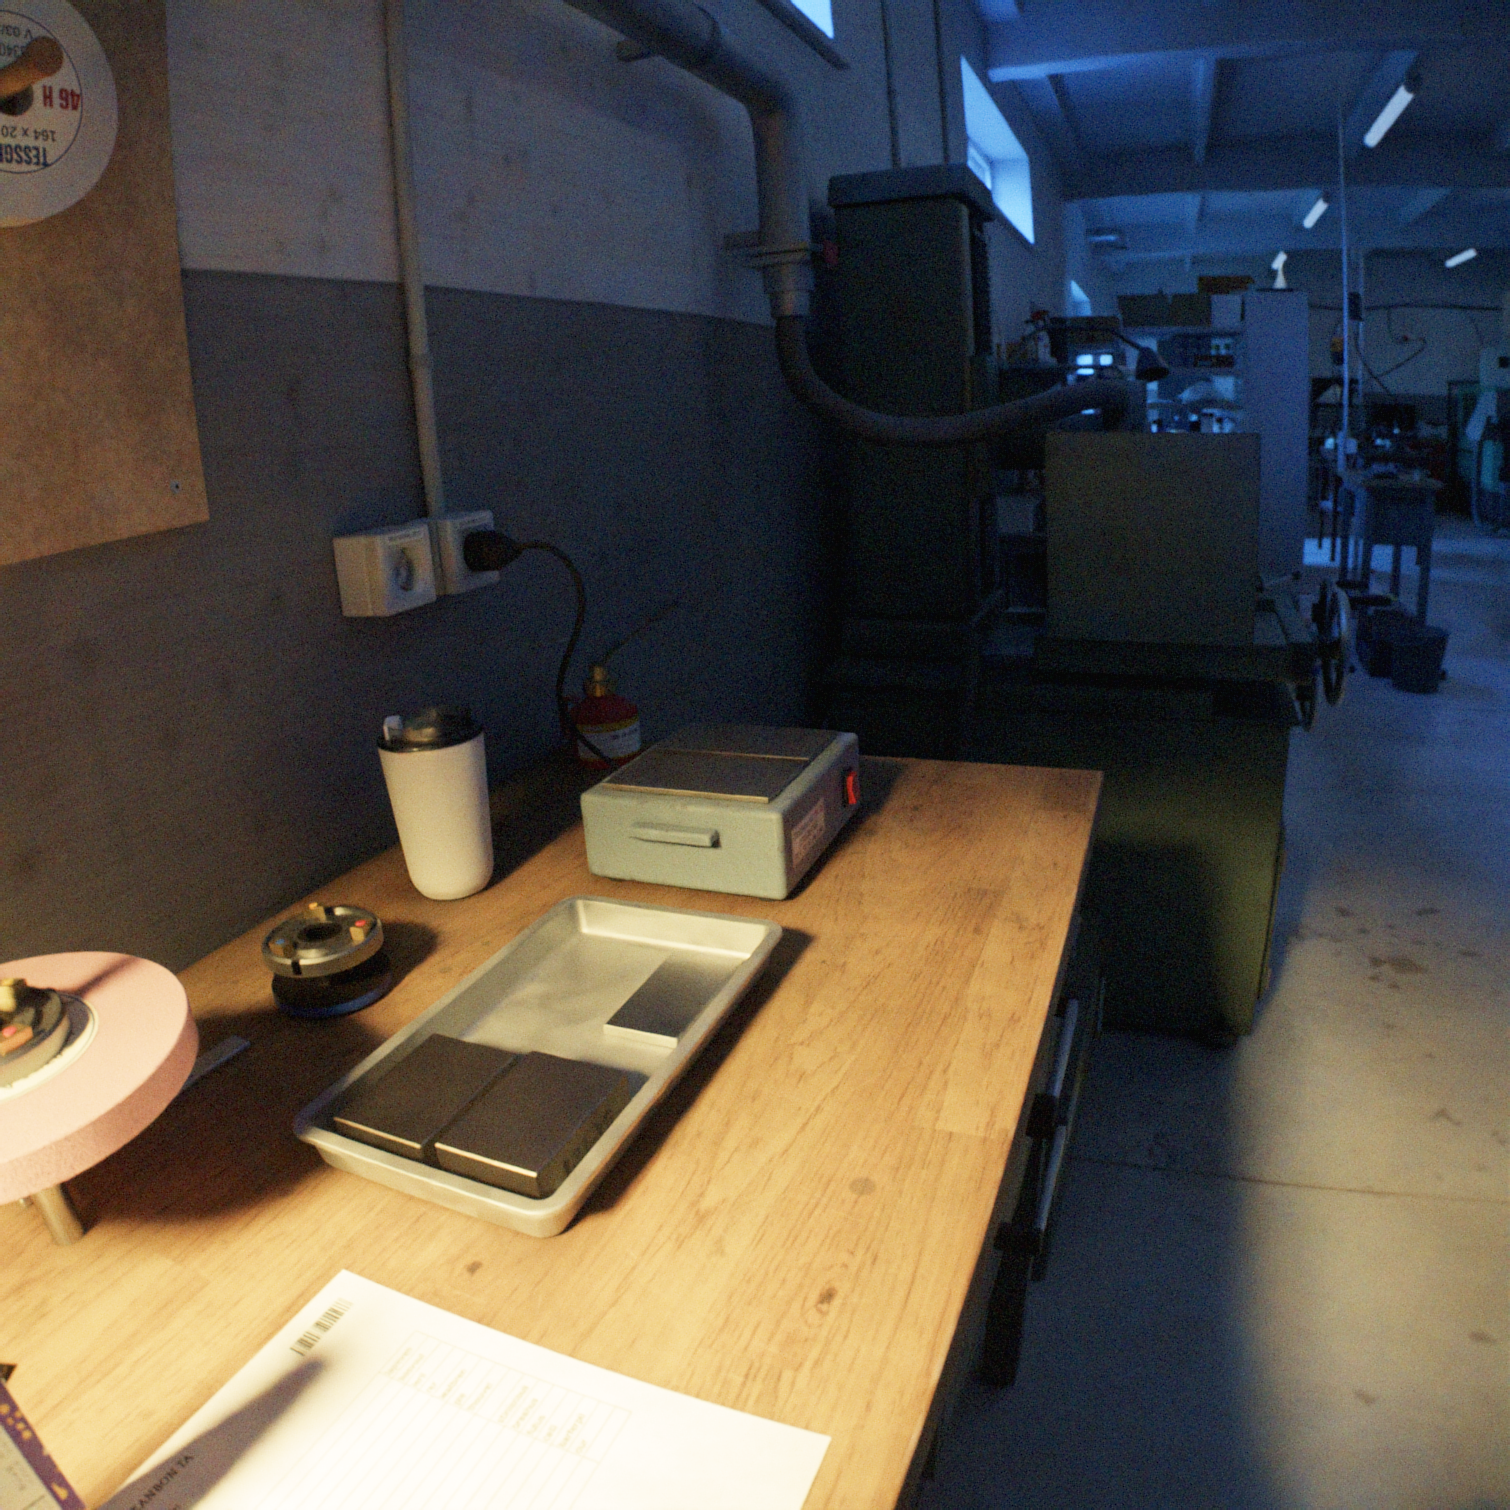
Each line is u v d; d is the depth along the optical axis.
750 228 1.668
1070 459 1.413
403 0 0.838
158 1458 0.328
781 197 1.495
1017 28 3.606
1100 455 1.395
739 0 1.565
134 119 0.612
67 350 0.598
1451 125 5.003
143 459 0.667
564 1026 0.633
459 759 0.785
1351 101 4.750
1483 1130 1.527
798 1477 0.329
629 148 1.285
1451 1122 1.564
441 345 0.987
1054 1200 1.284
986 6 3.456
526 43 1.052
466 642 1.066
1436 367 10.385
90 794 0.667
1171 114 5.233
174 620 0.728
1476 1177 1.425
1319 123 5.239
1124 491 1.396
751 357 1.705
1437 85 4.312
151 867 0.719
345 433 0.879
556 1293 0.426
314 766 0.876
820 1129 0.529
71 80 0.525
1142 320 6.495
